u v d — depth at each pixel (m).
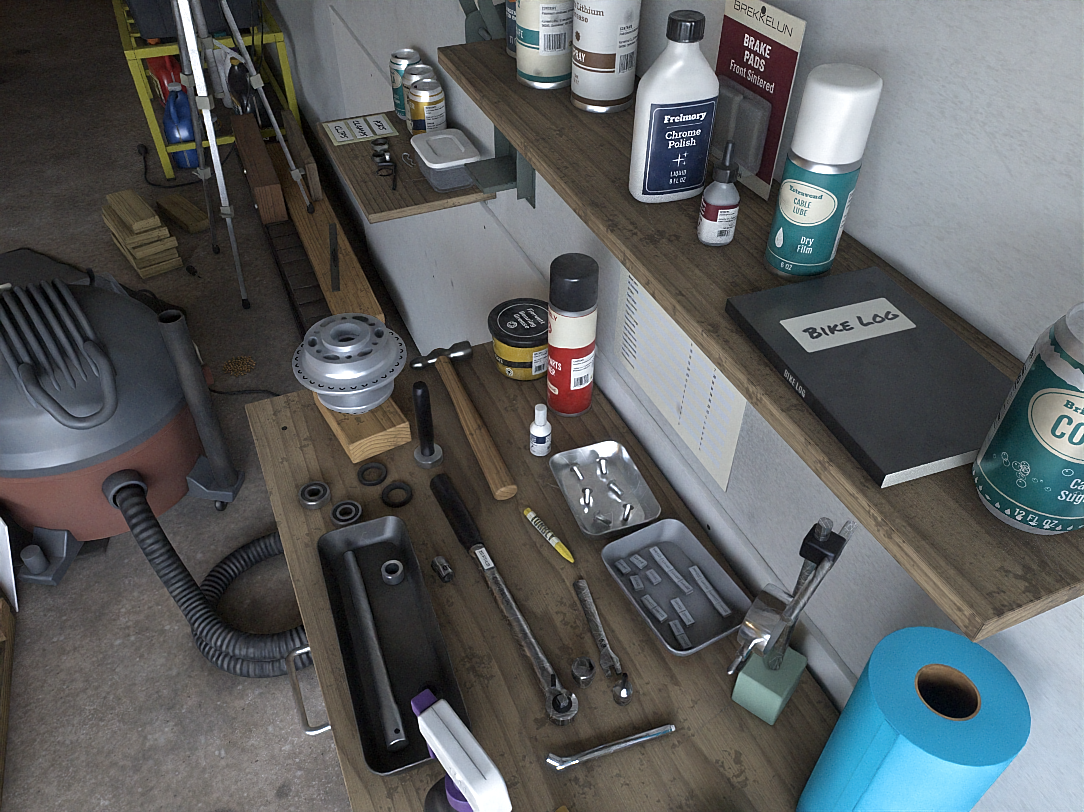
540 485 1.133
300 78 3.408
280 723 1.729
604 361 1.264
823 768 0.736
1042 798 0.692
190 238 3.085
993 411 0.533
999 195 0.573
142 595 1.954
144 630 1.886
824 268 0.654
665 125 0.695
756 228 0.718
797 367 0.564
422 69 1.621
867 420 0.526
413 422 1.222
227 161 3.527
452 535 1.070
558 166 0.798
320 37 2.746
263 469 1.151
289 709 1.751
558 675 0.928
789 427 0.546
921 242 0.645
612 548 1.034
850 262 0.680
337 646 0.953
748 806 0.828
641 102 0.692
